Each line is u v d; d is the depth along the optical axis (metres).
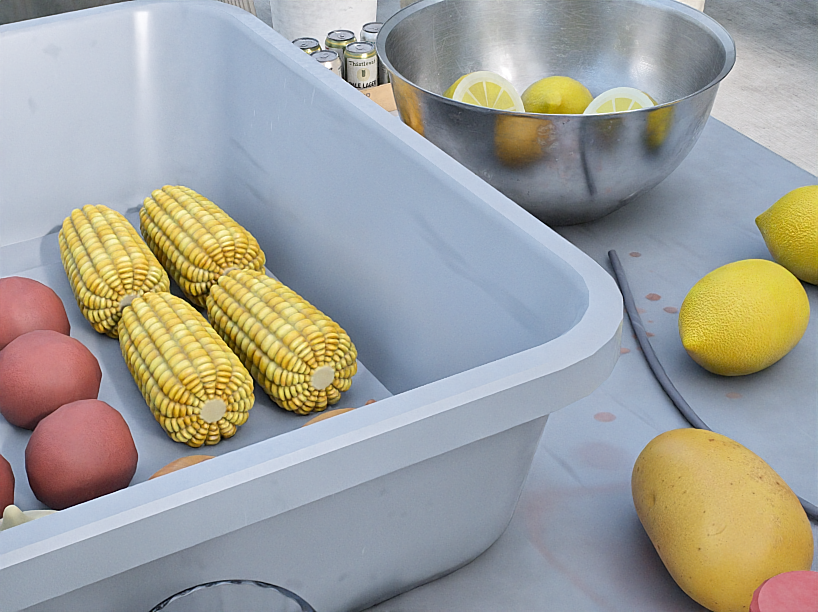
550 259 0.614
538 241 0.622
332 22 2.955
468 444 0.569
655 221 0.908
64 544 0.461
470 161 0.838
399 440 0.517
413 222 0.704
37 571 0.460
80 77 0.863
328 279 0.788
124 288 0.770
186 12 0.873
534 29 0.985
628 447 0.710
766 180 0.955
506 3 0.976
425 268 0.699
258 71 0.829
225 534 0.523
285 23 2.985
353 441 0.506
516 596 0.621
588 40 0.982
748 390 0.751
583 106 0.945
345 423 0.511
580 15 0.978
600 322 0.567
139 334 0.722
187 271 0.789
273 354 0.708
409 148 0.703
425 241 0.696
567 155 0.815
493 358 0.659
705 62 0.913
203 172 0.901
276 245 0.838
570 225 0.897
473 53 0.979
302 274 0.814
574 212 0.865
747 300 0.730
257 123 0.839
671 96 0.947
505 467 0.593
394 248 0.722
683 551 0.588
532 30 0.985
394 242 0.722
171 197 0.843
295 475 0.499
